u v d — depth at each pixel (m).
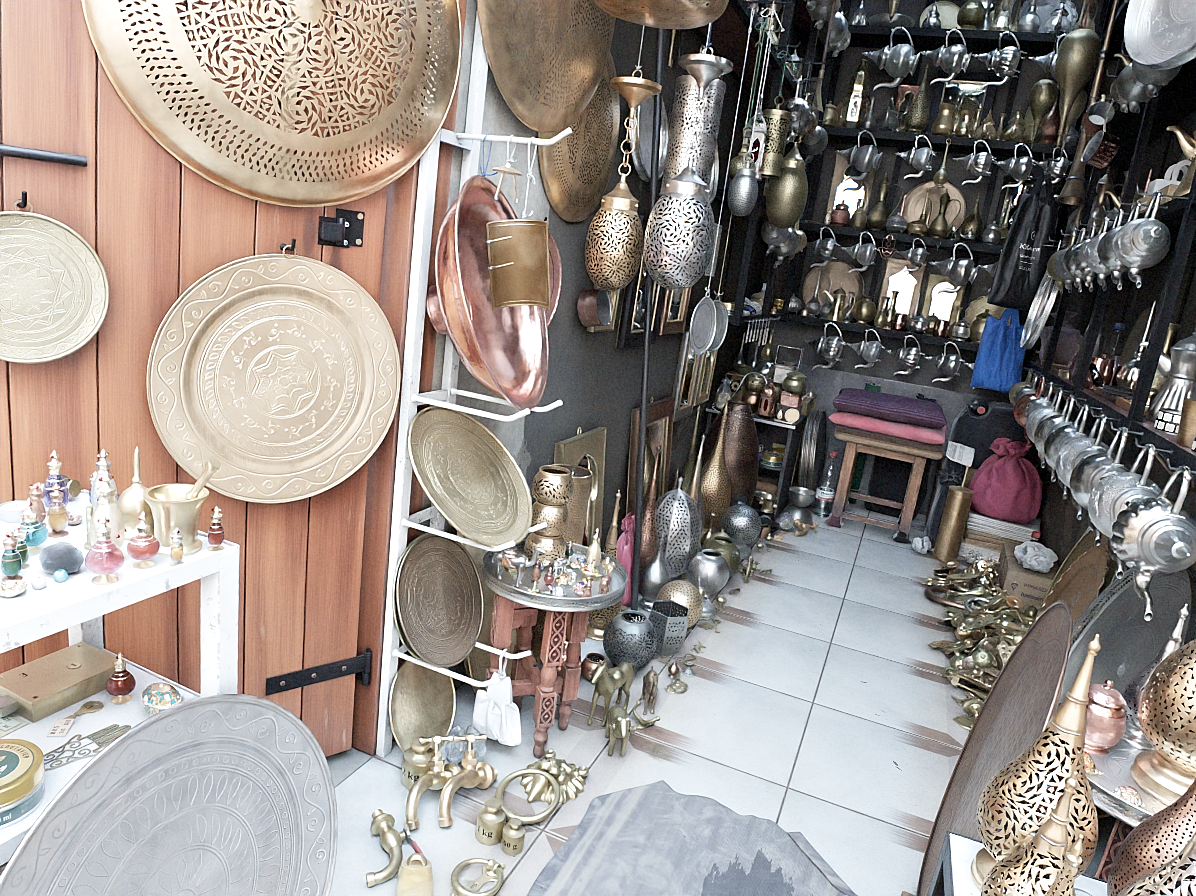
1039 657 1.403
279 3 1.130
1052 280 2.667
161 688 0.955
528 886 1.320
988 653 2.174
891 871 1.465
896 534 3.539
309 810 1.092
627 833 1.473
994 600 2.757
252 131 1.095
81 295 1.044
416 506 1.552
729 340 3.769
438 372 1.526
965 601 2.810
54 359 1.036
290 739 1.055
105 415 1.125
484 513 1.458
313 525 1.391
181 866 0.902
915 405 3.464
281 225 1.219
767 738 1.854
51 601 0.755
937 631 2.594
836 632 2.485
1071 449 1.775
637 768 1.678
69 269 1.027
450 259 1.233
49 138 0.994
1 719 0.904
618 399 2.505
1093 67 2.969
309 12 1.075
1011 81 3.530
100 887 0.809
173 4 0.991
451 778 1.471
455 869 1.308
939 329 3.651
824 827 1.566
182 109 1.046
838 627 2.524
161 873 0.877
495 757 1.649
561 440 2.153
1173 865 0.765
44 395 1.068
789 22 2.656
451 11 1.242
